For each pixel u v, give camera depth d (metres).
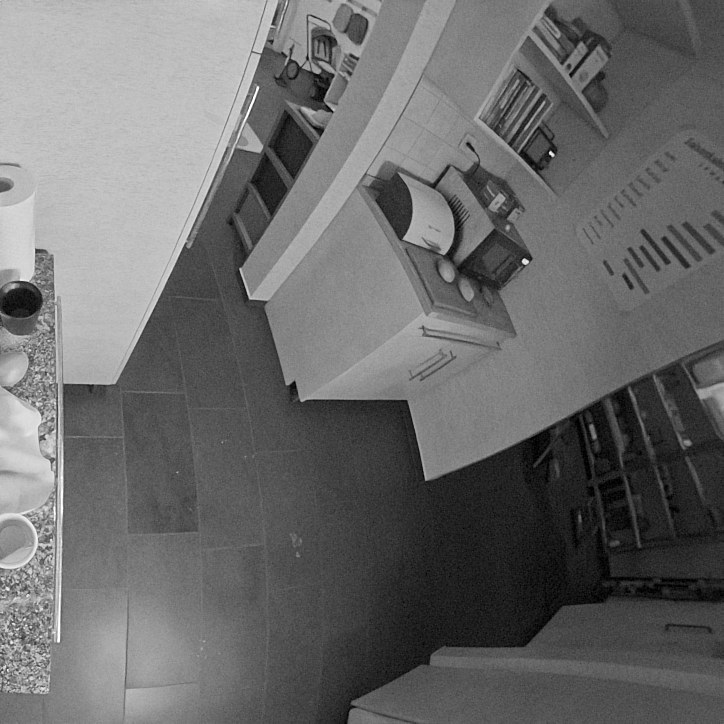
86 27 0.416
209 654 1.180
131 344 1.259
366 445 1.479
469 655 0.649
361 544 1.283
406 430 1.486
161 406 1.629
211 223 2.106
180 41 0.412
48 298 0.796
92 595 1.320
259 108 2.867
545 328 0.550
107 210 0.750
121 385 1.678
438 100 0.563
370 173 0.963
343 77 2.664
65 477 1.520
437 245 0.846
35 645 0.527
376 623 1.104
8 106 0.550
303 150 1.321
